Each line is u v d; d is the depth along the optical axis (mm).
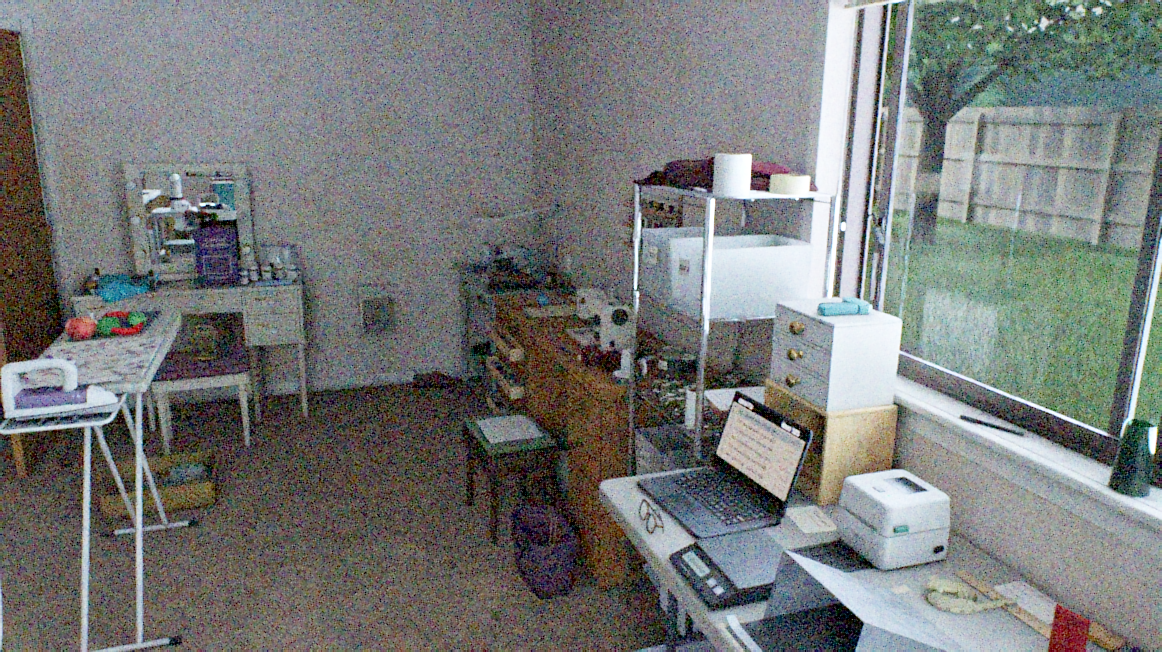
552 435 3812
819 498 2036
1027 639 1524
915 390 2084
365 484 3825
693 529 1889
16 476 3868
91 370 2563
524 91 5055
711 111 2918
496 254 5160
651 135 3422
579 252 4417
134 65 4368
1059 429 1758
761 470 2035
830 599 1619
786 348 2142
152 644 2639
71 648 2643
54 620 2786
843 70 2292
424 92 4869
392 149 4888
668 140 3270
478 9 4856
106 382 2466
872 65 2286
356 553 3228
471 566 3145
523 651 2652
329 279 4949
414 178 4968
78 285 4528
